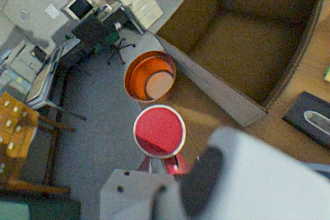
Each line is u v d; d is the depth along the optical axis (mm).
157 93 345
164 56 359
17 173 352
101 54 2334
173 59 327
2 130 565
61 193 399
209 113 166
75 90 1913
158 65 412
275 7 121
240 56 186
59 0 2265
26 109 926
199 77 184
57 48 2477
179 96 279
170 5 1760
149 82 414
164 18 1670
